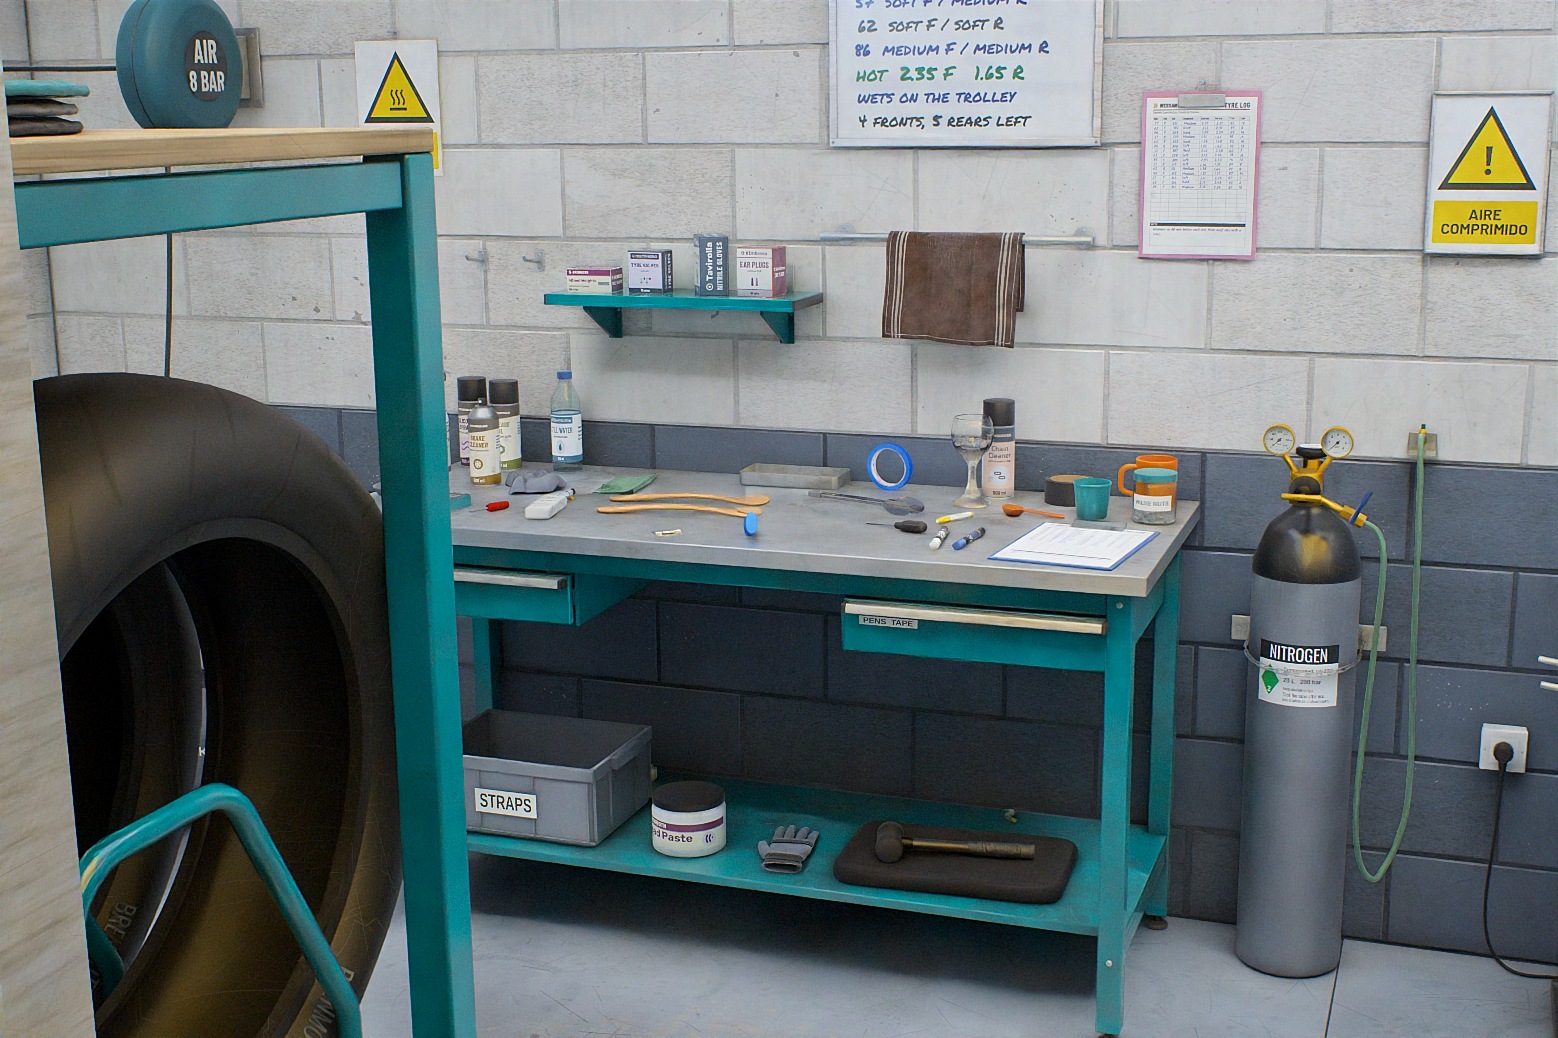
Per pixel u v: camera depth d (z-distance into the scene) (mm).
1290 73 3625
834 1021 3609
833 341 4049
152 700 1617
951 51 3826
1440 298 3618
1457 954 3859
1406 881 3871
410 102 4259
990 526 3640
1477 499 3671
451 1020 1543
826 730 4241
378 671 1525
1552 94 3468
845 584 3481
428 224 1428
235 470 1275
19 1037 863
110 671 1725
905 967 3830
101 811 1729
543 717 4211
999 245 3797
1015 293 3803
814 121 3960
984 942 3939
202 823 1582
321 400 4507
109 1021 1504
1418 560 3598
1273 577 3620
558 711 4463
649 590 4317
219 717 1579
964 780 4153
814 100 3951
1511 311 3580
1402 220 3612
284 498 1345
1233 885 3996
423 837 1514
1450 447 3668
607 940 3968
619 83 4089
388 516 1463
